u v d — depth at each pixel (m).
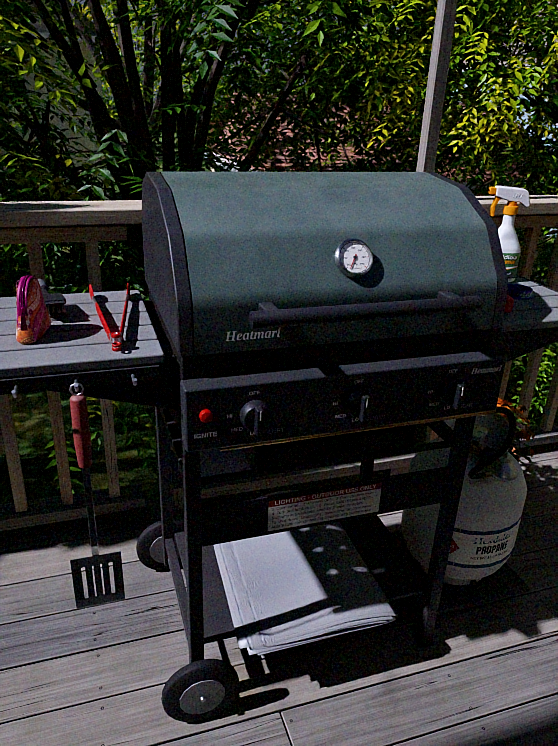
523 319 1.256
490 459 1.345
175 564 1.573
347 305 0.997
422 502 1.347
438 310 1.043
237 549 1.589
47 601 1.650
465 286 1.130
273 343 1.046
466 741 1.334
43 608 1.628
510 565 1.847
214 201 1.063
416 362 1.134
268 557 1.561
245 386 1.025
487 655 1.544
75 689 1.414
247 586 1.479
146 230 1.260
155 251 1.153
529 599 1.723
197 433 1.033
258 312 0.950
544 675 1.496
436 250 1.123
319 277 1.047
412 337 1.145
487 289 1.147
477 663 1.521
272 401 1.054
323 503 1.257
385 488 1.295
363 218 1.109
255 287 1.011
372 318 1.011
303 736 1.331
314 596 1.441
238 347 1.028
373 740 1.328
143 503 1.950
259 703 1.398
